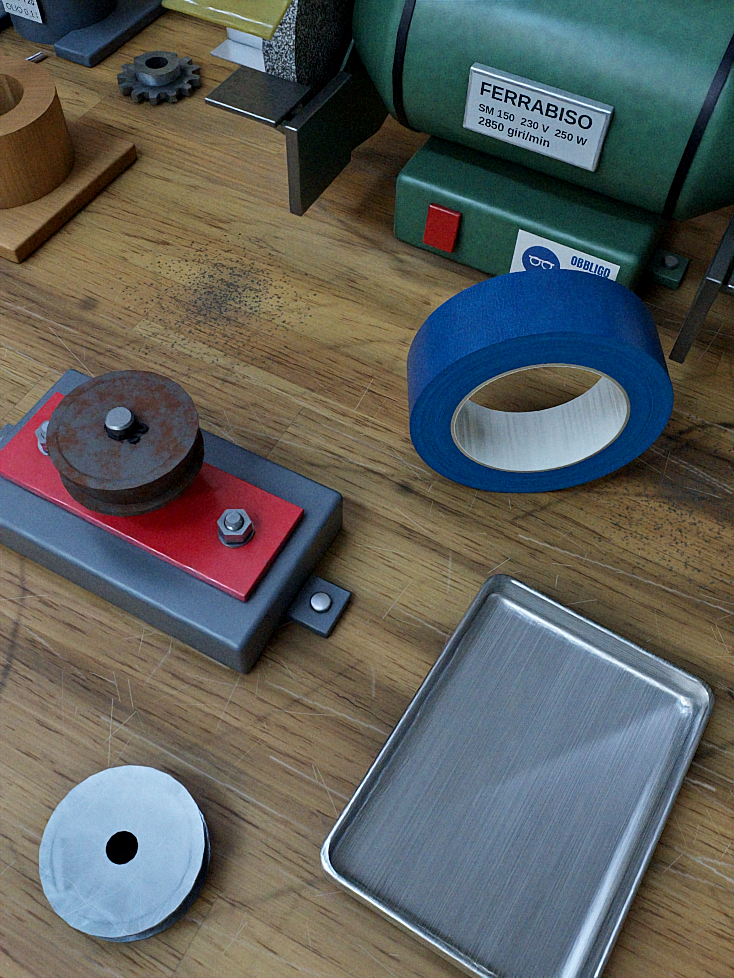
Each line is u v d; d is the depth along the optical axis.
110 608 0.393
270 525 0.378
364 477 0.437
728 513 0.433
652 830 0.332
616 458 0.409
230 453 0.406
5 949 0.316
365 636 0.390
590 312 0.343
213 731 0.364
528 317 0.342
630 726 0.368
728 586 0.410
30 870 0.331
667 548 0.420
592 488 0.438
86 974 0.313
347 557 0.412
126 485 0.335
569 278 0.352
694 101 0.390
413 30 0.426
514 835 0.342
